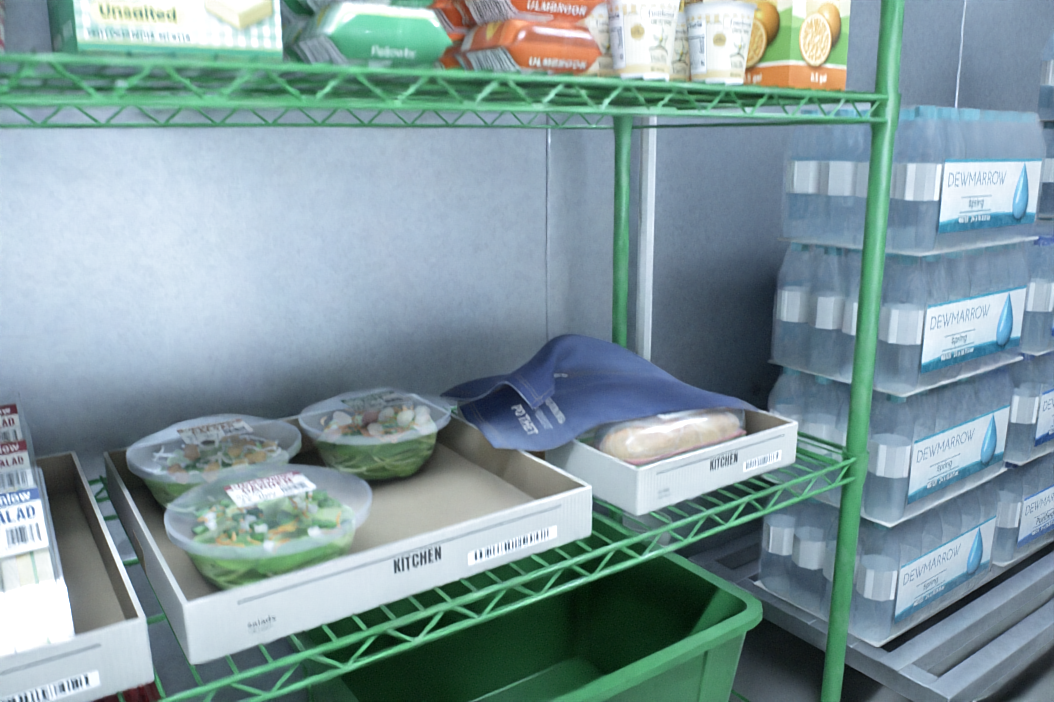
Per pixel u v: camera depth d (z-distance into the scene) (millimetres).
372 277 1151
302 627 636
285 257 1075
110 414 988
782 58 833
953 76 1880
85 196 929
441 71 591
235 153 1015
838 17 856
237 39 526
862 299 960
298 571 628
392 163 1136
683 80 727
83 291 946
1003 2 1948
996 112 1262
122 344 981
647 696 952
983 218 1253
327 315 1124
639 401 963
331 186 1093
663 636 1175
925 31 1785
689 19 801
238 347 1062
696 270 1513
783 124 1038
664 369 1514
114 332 974
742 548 1657
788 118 810
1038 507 1588
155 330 1000
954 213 1198
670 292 1486
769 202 1593
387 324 1178
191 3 506
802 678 1561
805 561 1416
